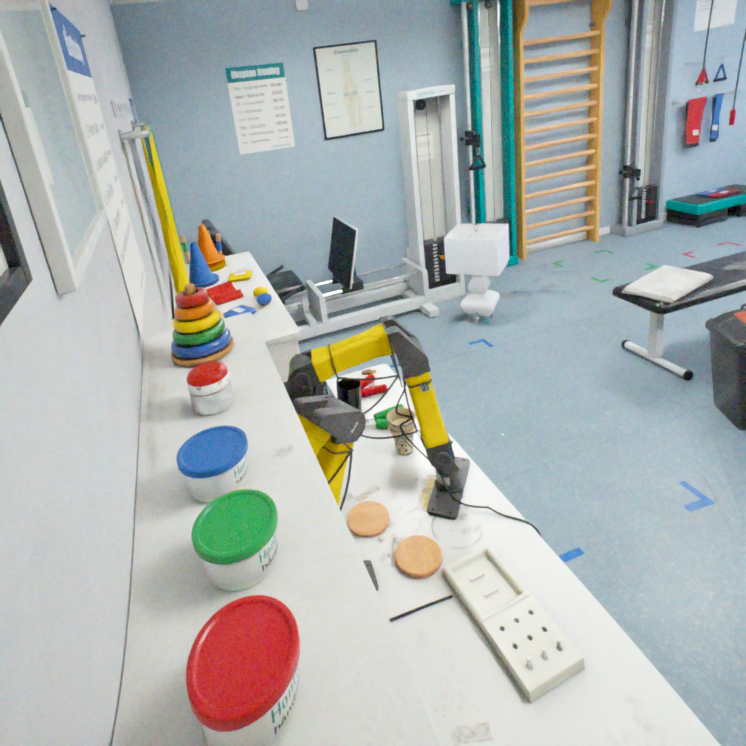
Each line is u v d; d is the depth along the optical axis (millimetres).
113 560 498
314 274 4381
